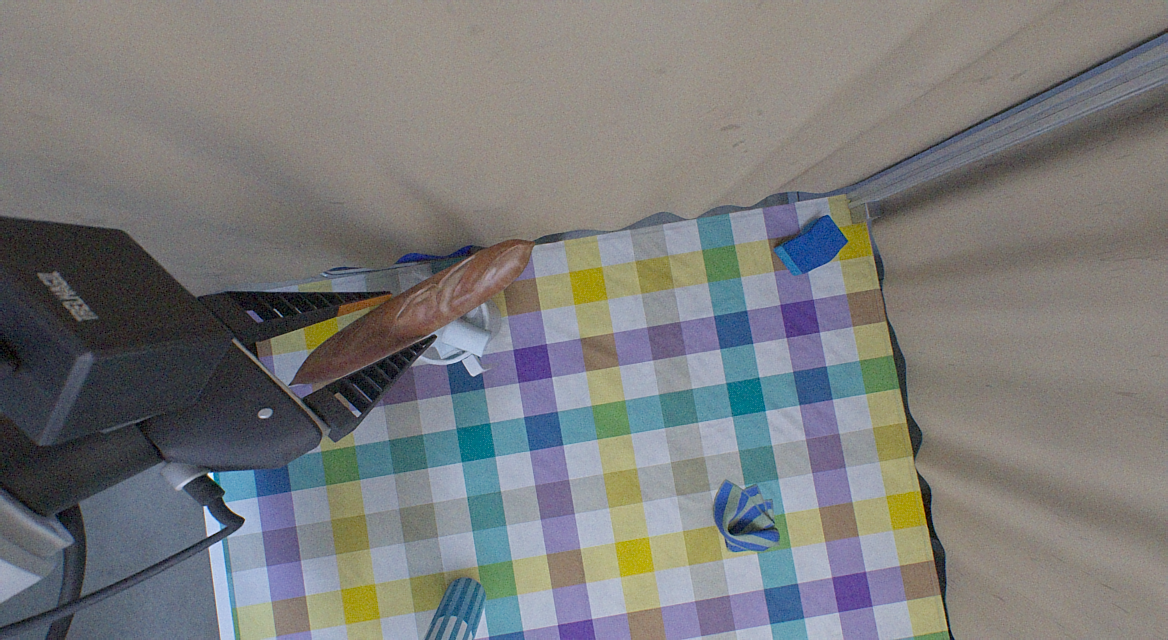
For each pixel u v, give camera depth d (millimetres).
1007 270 335
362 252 398
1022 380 345
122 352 80
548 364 466
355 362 267
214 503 130
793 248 444
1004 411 360
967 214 361
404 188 275
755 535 429
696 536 458
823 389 465
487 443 462
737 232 472
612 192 337
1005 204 330
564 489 460
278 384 163
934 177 378
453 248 456
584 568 457
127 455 119
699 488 460
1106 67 535
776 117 249
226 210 244
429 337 267
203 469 134
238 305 181
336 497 460
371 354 266
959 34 195
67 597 127
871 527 459
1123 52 244
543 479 460
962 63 215
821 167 396
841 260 471
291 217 287
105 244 95
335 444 462
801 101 229
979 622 417
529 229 419
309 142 197
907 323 445
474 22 138
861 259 471
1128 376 278
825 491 460
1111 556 300
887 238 453
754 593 456
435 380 465
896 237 441
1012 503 360
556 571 456
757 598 455
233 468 144
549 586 456
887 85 236
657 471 461
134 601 1283
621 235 472
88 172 178
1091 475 309
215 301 174
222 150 188
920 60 214
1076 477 320
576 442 462
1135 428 276
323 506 459
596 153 262
